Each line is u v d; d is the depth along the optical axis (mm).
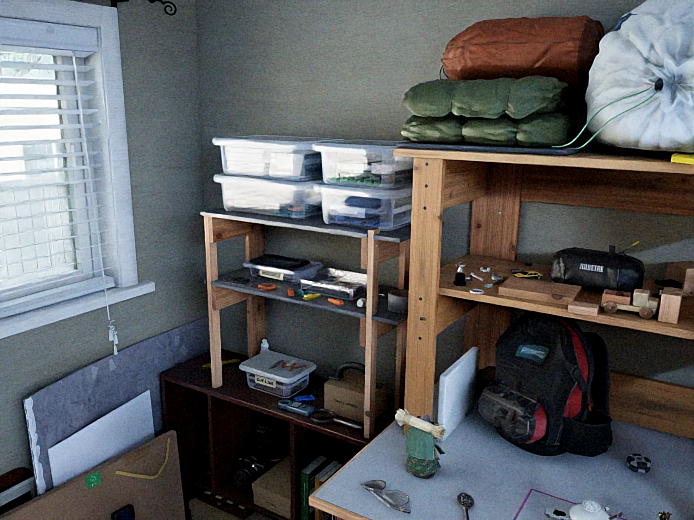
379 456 1556
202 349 2535
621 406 1723
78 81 1930
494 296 1458
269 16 2097
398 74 1892
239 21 2167
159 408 2373
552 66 1471
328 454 2215
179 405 2385
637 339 1683
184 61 2252
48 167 1881
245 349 2490
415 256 1523
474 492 1416
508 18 1581
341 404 1988
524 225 1783
